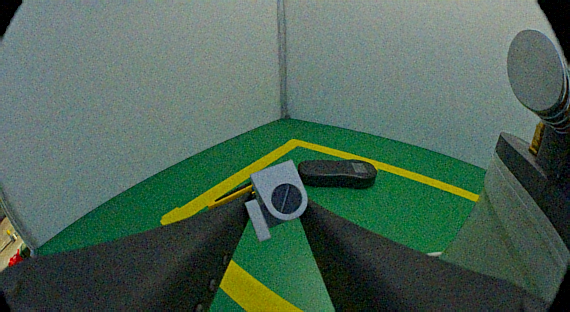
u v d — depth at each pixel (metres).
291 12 0.582
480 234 0.071
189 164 0.478
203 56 0.444
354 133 0.649
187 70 0.422
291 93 0.779
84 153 0.256
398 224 0.260
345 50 0.551
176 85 0.413
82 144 0.247
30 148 0.123
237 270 0.212
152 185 0.388
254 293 0.184
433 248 0.203
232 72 0.549
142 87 0.338
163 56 0.351
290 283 0.195
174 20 0.326
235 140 0.619
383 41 0.455
